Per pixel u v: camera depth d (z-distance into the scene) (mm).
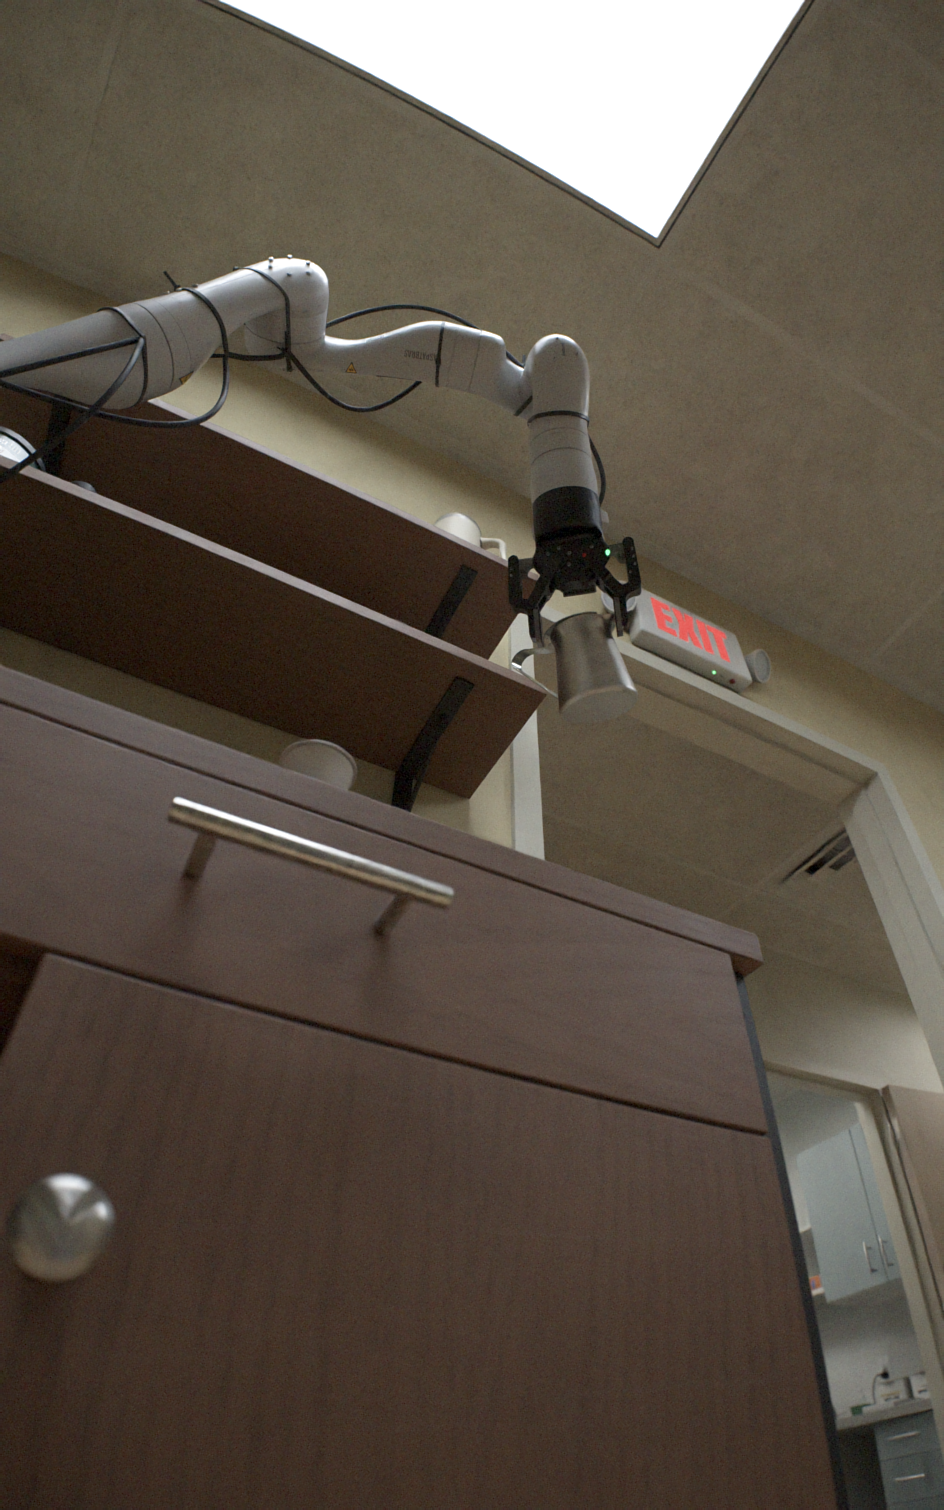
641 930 526
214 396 1727
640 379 1947
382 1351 297
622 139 1601
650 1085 446
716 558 2275
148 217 1701
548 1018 444
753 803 2944
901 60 1462
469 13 1448
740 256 1751
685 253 1751
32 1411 234
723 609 2291
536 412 914
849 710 2247
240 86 1532
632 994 485
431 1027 406
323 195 1680
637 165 1635
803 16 1447
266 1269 299
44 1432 231
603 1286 356
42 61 1473
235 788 446
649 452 2072
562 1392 316
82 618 1037
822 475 2102
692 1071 467
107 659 1081
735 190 1658
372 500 1241
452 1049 403
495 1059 411
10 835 365
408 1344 303
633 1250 375
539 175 1727
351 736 1170
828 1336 3710
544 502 886
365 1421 278
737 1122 457
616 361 1919
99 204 1678
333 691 1114
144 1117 315
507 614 1368
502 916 477
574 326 1867
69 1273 246
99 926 358
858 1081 3250
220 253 1758
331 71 1515
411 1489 268
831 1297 3469
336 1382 283
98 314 732
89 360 708
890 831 1930
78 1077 313
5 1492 213
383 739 1173
